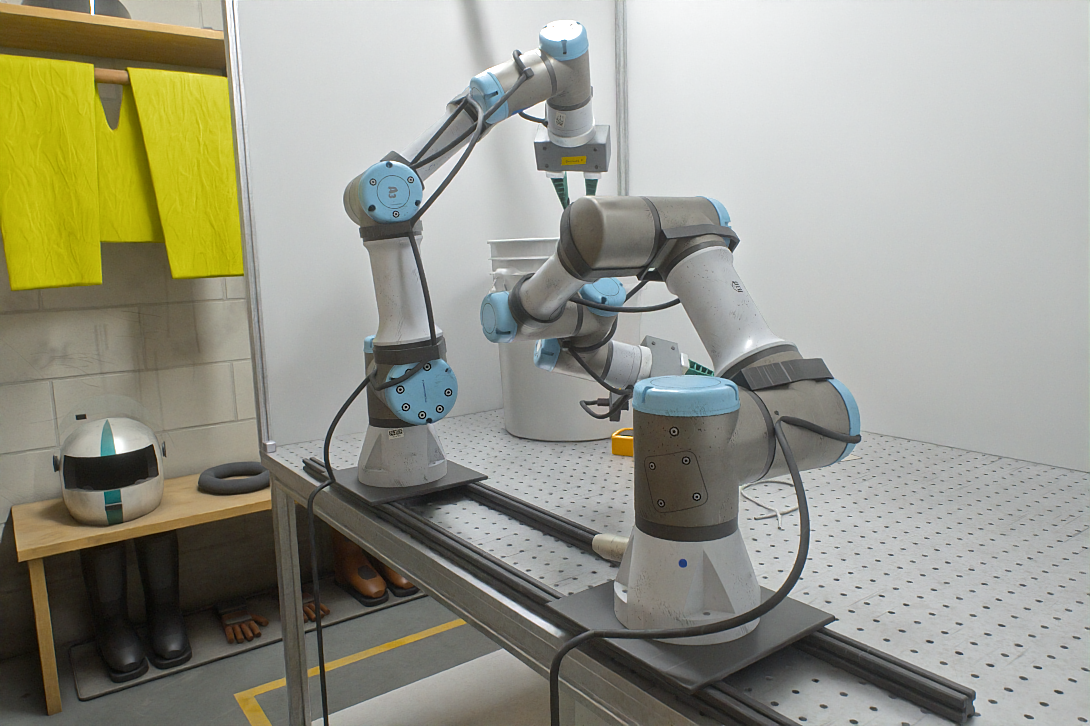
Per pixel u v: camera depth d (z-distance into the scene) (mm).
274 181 1405
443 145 1066
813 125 1460
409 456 1094
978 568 831
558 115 1063
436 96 1577
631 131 1851
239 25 1345
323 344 1489
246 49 1356
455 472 1155
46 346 2253
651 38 1767
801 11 1454
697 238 796
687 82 1695
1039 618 719
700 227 801
